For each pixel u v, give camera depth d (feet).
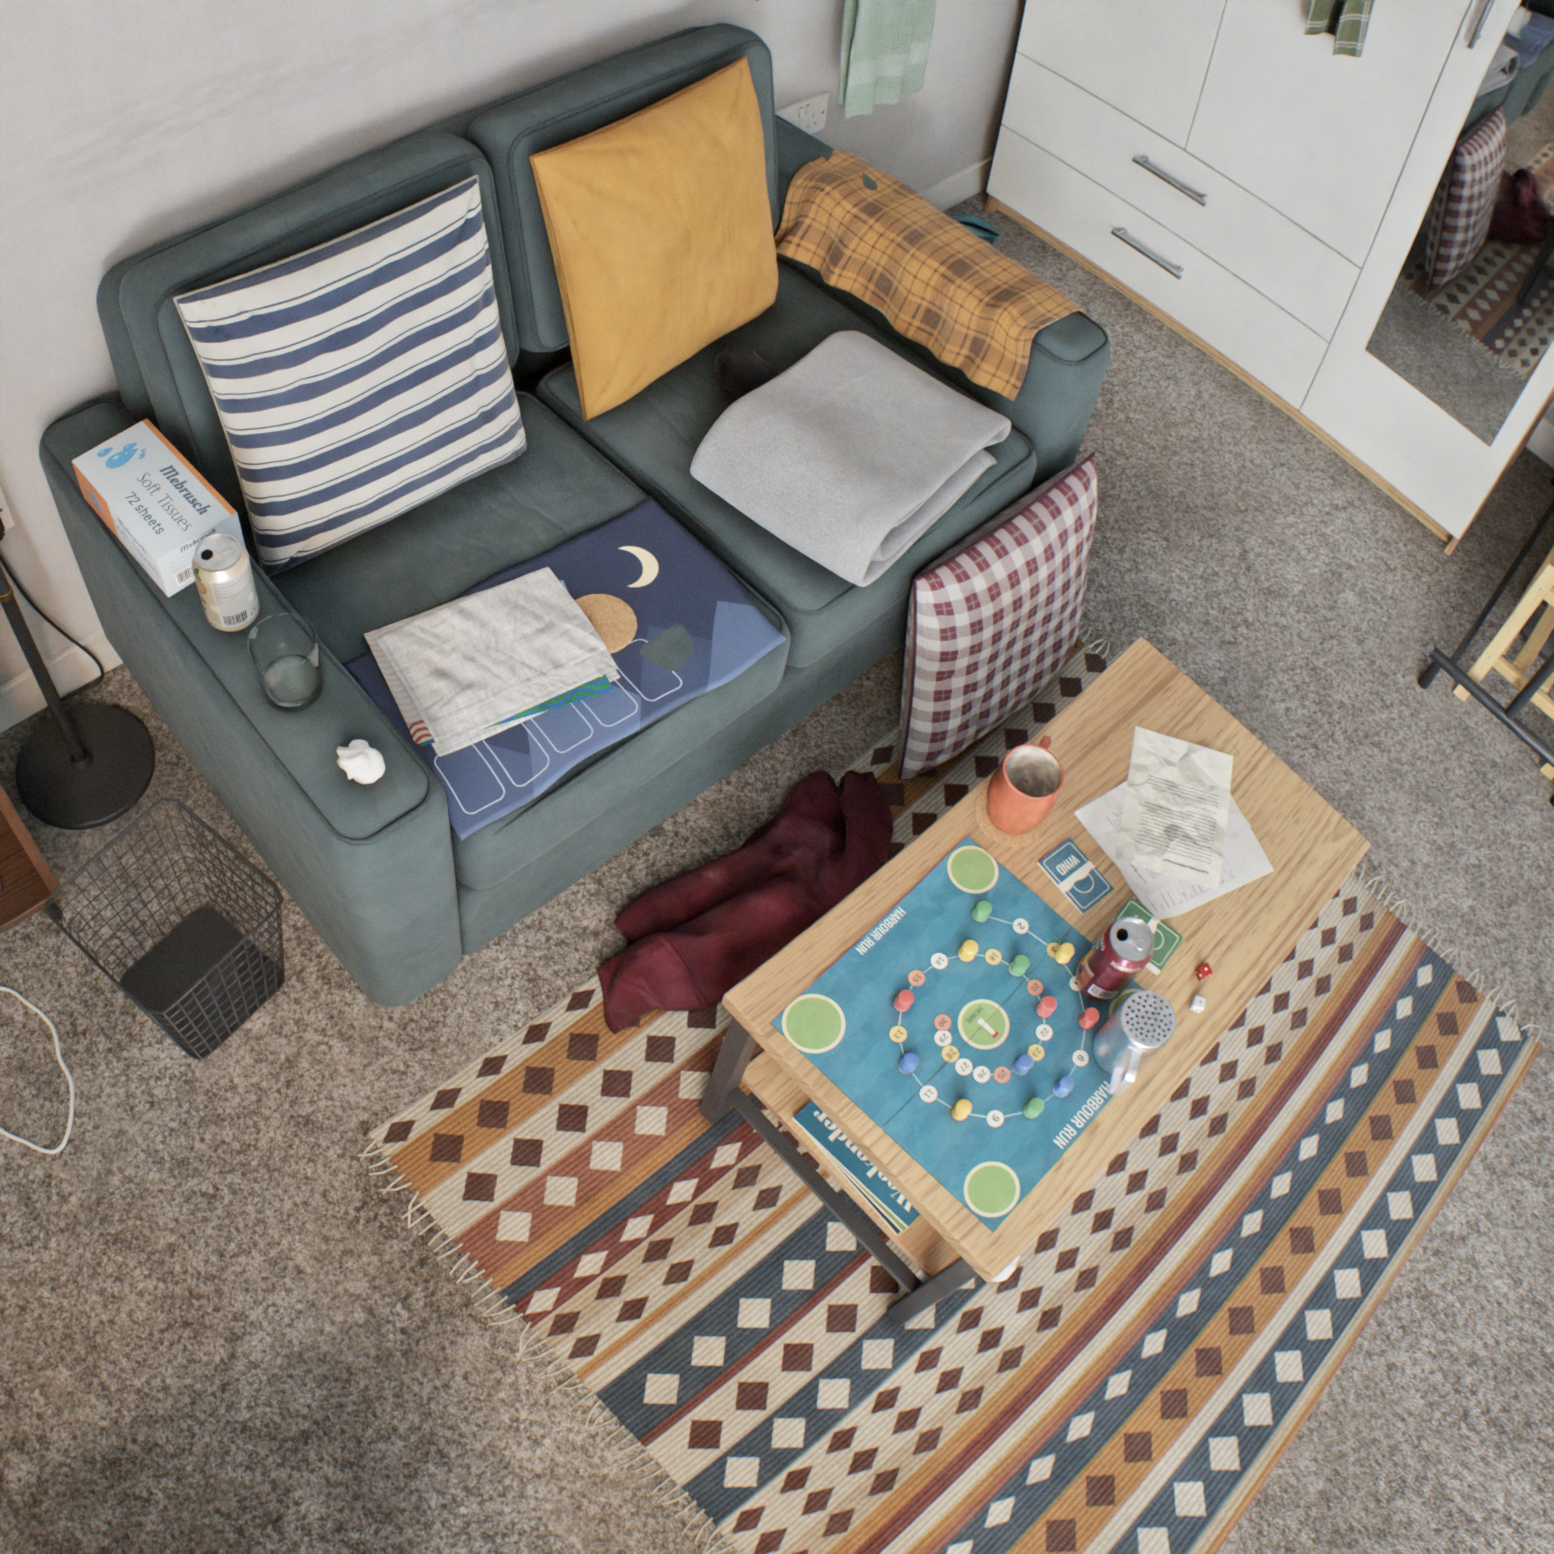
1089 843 5.185
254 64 5.808
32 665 6.471
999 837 5.218
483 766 5.473
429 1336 5.313
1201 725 5.514
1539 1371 4.748
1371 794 6.778
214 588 5.101
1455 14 6.103
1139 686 5.664
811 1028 4.758
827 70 8.335
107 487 5.544
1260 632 7.564
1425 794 6.740
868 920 5.035
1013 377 6.542
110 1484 4.827
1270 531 8.080
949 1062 4.632
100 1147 5.882
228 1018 6.078
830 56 8.262
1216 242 8.475
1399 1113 5.541
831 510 5.961
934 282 6.719
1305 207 7.690
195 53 5.583
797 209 7.279
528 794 5.380
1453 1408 4.674
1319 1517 4.458
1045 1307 5.185
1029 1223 4.210
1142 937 4.511
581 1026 6.244
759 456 6.173
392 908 5.137
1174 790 5.310
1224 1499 4.524
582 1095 6.020
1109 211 9.168
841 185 7.103
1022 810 5.034
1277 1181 5.417
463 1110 5.992
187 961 6.498
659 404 6.788
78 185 5.646
